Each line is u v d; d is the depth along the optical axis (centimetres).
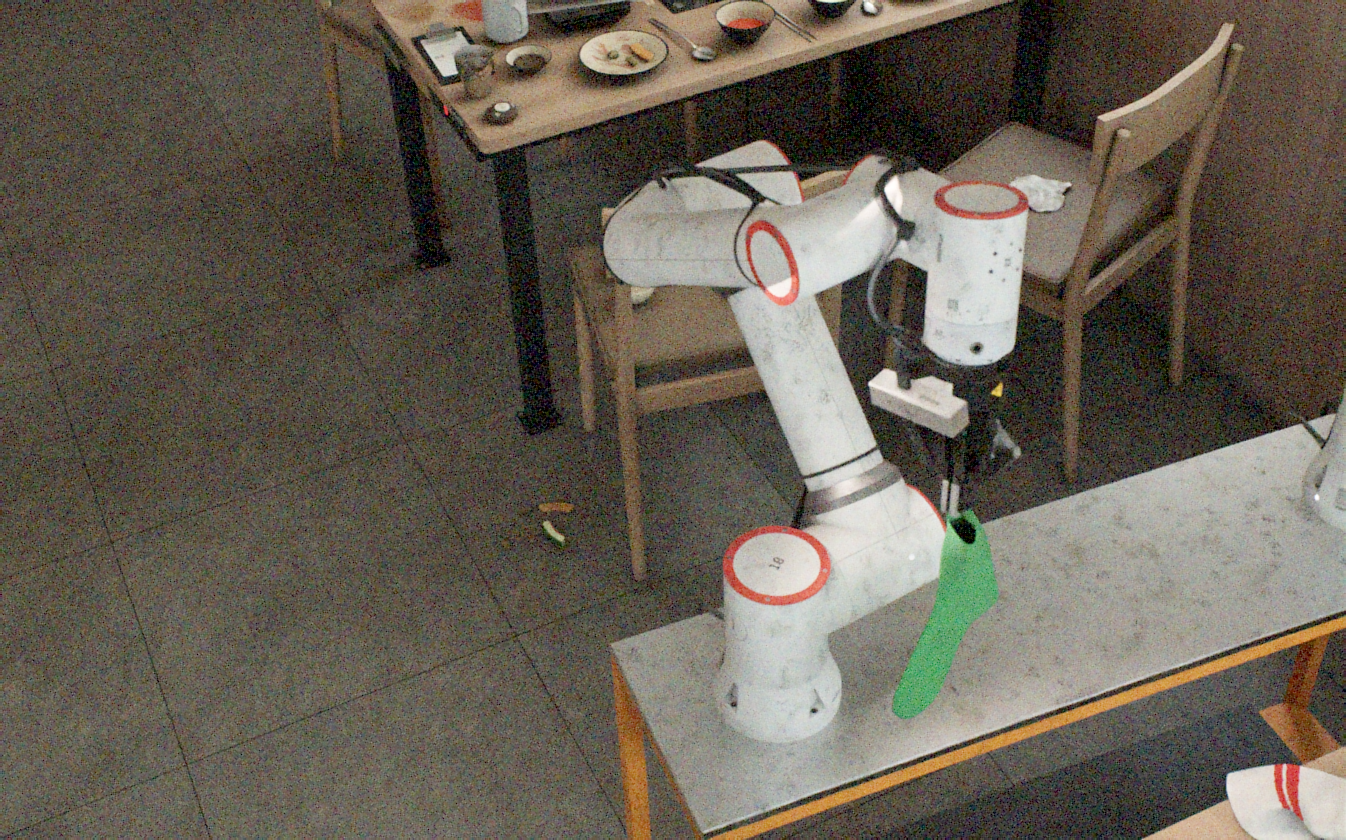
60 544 330.9
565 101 307.1
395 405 357.9
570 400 356.5
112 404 362.4
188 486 341.8
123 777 287.8
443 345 372.7
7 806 284.7
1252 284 335.4
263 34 484.4
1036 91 356.8
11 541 332.2
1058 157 336.3
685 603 311.3
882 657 200.8
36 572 325.5
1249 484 220.2
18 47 483.8
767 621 181.5
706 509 329.8
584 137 435.5
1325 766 190.5
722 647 203.1
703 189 184.7
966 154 339.8
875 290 380.7
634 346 297.3
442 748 288.9
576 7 325.6
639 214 179.8
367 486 339.3
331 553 325.4
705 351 296.0
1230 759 249.9
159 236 409.6
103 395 364.8
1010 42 384.3
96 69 472.7
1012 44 383.8
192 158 435.8
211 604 316.9
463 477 339.9
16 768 290.5
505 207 314.3
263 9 495.8
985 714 193.9
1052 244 314.0
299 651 307.0
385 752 288.9
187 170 431.5
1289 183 317.0
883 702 195.7
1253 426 340.9
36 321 385.9
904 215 148.8
